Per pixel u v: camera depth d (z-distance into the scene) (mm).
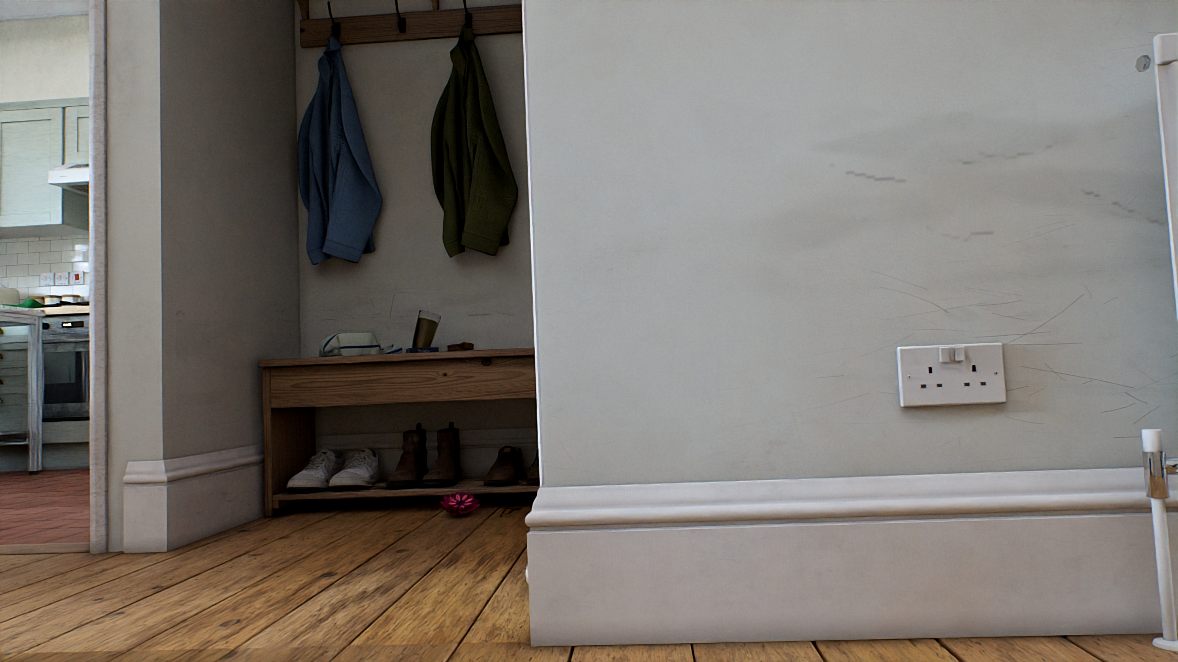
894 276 1137
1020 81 1143
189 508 2017
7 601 1500
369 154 2809
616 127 1178
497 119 2708
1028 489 1091
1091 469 1098
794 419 1134
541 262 1173
